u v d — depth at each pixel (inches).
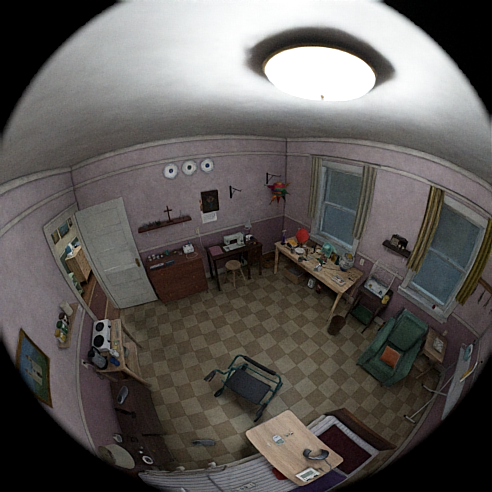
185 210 106.73
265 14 4.56
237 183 118.01
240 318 101.98
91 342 43.67
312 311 103.71
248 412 48.35
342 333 84.46
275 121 57.61
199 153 95.83
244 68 15.96
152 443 18.00
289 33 7.22
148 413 33.65
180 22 4.40
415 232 57.60
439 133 15.44
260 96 28.90
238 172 114.80
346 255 91.11
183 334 88.64
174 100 25.61
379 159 66.01
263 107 37.97
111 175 72.33
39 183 26.09
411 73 5.35
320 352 75.79
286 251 118.10
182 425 37.67
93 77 6.49
